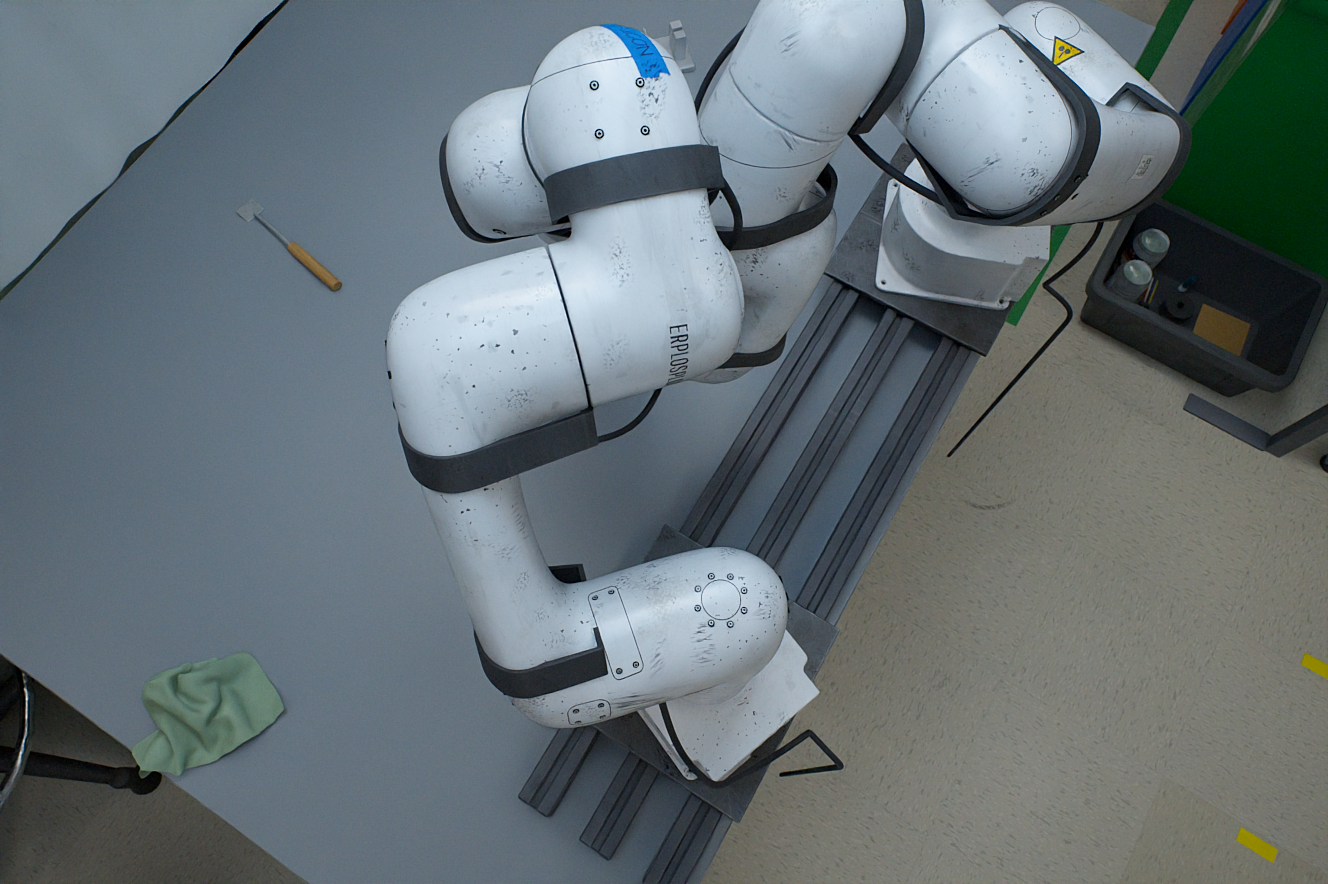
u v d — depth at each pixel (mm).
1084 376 1858
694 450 886
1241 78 1584
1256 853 1555
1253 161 1701
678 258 410
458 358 404
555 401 424
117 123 972
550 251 425
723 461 850
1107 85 640
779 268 579
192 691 777
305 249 964
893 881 1540
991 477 1784
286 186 991
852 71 475
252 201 981
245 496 871
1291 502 1767
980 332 889
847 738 1618
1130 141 532
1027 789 1590
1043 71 495
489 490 438
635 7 1076
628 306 410
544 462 441
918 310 898
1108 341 1885
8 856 1555
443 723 799
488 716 801
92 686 810
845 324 933
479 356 404
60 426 895
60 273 954
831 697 1642
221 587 841
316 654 820
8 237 921
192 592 839
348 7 1076
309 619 831
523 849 765
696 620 512
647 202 403
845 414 872
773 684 702
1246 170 1724
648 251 407
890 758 1607
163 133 1015
